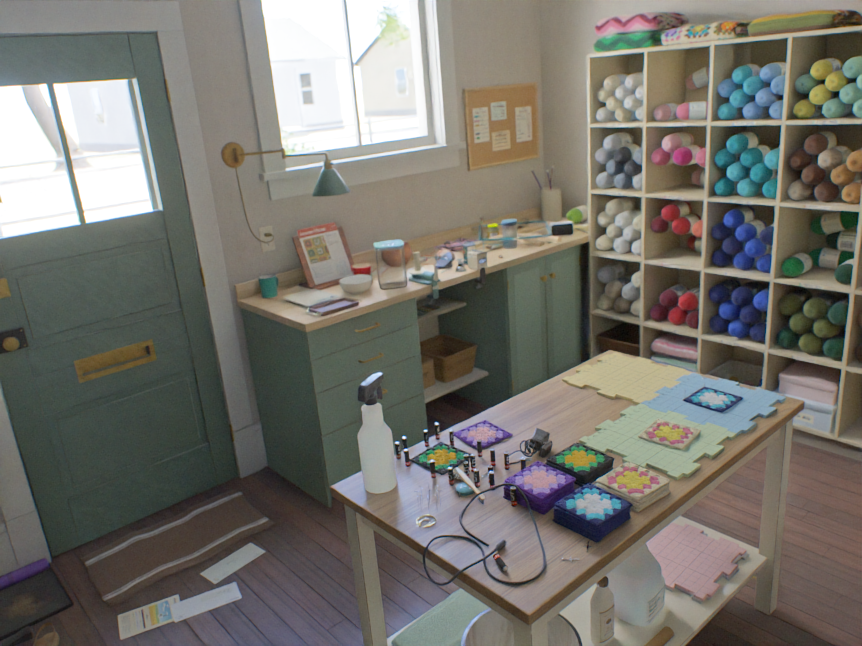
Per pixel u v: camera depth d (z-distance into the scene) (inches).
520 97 168.13
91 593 108.01
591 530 62.16
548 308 153.45
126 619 101.82
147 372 121.27
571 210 163.19
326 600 102.30
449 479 72.62
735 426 78.96
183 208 119.93
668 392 88.45
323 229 135.03
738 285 139.86
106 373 116.64
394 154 145.19
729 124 125.75
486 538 64.04
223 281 127.16
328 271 133.93
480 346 154.50
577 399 89.55
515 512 67.48
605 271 156.66
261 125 126.25
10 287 105.53
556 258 151.99
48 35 103.29
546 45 168.34
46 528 115.18
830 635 88.72
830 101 113.97
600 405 87.44
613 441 77.98
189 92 116.87
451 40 150.78
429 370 148.74
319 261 133.22
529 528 64.93
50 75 103.37
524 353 150.91
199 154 119.93
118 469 121.35
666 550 92.22
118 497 122.11
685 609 83.11
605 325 165.24
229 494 131.10
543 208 171.66
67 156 107.09
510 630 79.61
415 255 129.75
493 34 159.32
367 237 147.15
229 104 122.50
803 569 100.41
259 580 107.73
